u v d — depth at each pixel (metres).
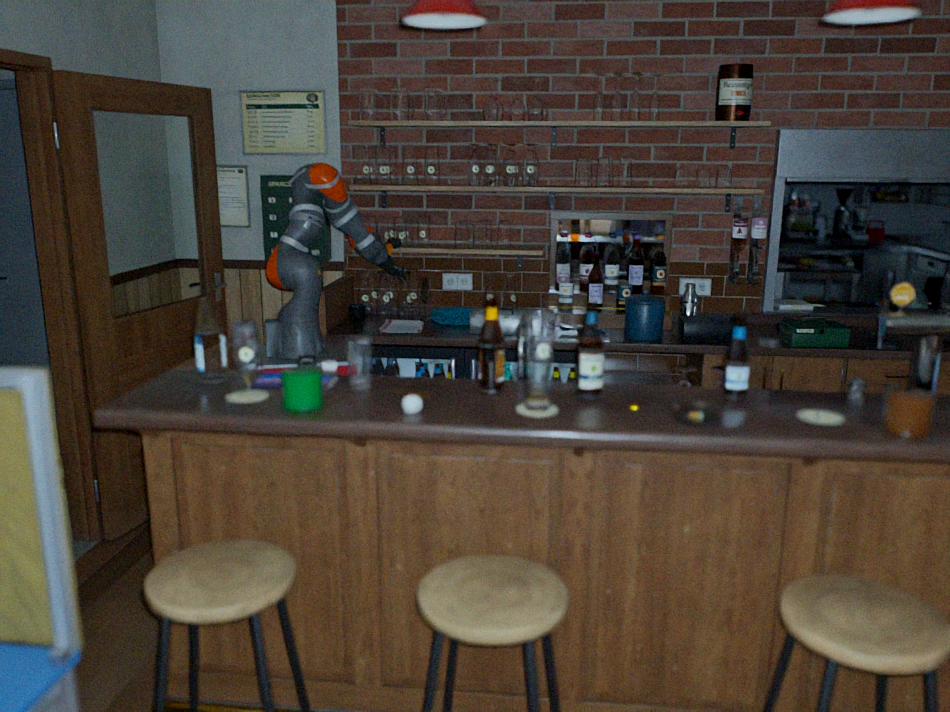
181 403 2.096
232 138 4.219
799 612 1.745
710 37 3.857
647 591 2.227
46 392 1.518
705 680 2.271
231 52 4.116
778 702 2.256
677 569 2.202
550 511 2.211
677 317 4.169
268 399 2.133
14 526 1.605
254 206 4.292
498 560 1.962
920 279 7.637
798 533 2.133
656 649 2.265
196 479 2.298
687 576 2.203
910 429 1.869
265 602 1.801
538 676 2.327
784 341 3.719
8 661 1.611
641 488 2.158
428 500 2.234
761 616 2.207
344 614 2.358
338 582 2.326
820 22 3.788
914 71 3.794
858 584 1.860
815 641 1.656
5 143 4.354
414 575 2.294
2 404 1.542
